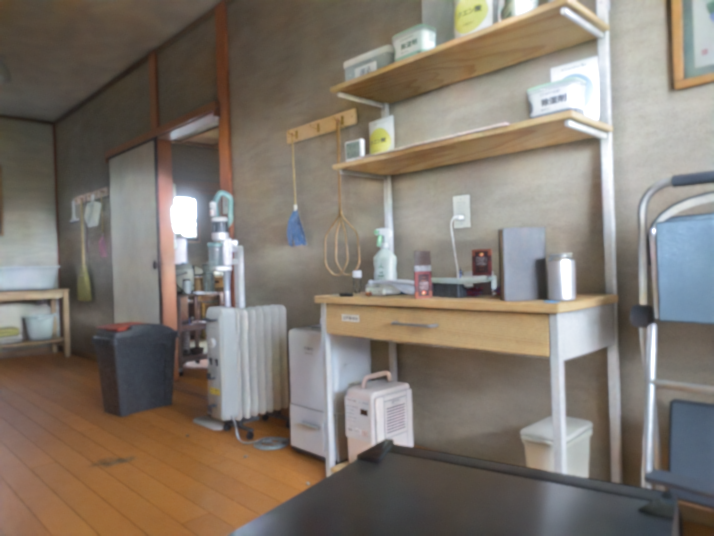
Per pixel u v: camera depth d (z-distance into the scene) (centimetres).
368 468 81.3
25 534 170.1
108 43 376.4
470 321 155.3
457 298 165.2
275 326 273.5
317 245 266.7
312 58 265.9
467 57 178.3
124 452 244.2
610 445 167.9
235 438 259.2
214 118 341.6
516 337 144.9
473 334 154.6
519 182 187.9
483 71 192.1
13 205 541.1
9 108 516.0
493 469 79.9
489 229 196.9
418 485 74.5
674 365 154.6
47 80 444.6
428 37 180.6
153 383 319.9
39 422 298.1
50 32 356.3
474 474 77.7
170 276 393.6
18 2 315.7
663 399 156.9
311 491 73.6
